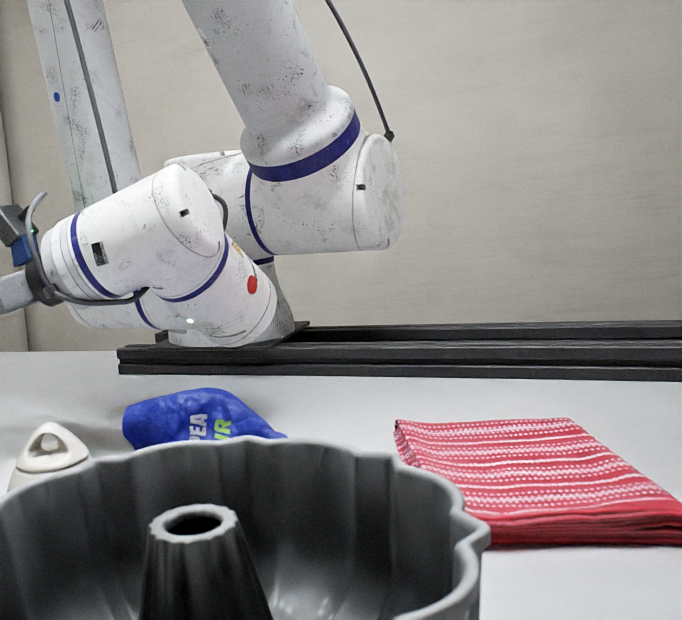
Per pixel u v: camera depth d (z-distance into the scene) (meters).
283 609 0.435
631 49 1.215
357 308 1.440
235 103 0.938
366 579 0.419
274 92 0.891
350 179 0.943
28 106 1.758
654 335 0.953
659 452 0.644
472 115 1.325
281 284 1.506
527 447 0.652
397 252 1.399
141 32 1.609
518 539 0.503
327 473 0.450
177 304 0.772
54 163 1.736
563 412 0.770
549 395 0.833
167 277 0.730
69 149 0.846
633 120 1.220
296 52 0.880
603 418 0.741
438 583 0.372
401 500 0.396
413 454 0.644
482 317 1.341
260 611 0.344
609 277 1.250
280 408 0.885
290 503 0.460
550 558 0.485
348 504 0.434
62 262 0.736
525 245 1.301
